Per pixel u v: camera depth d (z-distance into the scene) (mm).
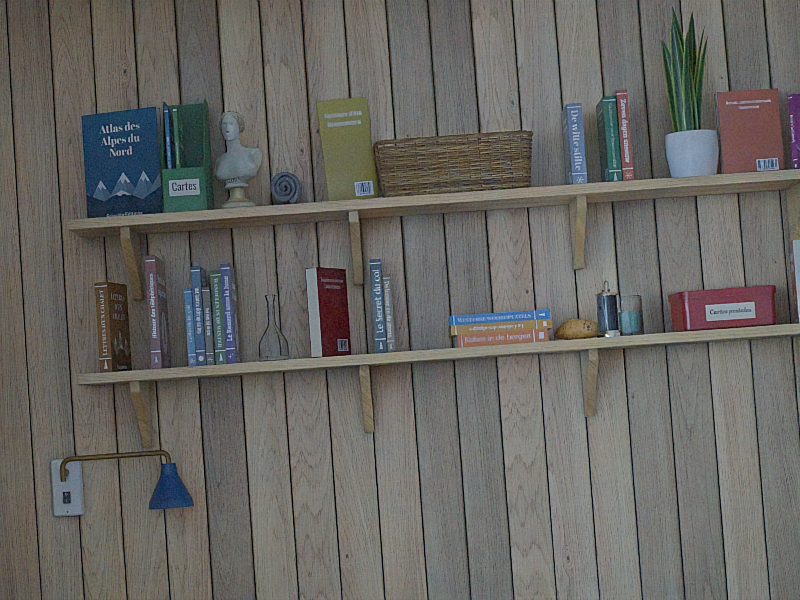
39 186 4262
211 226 4195
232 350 4079
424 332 4251
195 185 4063
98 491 4225
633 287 4262
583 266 4230
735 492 4237
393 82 4283
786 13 4301
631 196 4189
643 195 4186
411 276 4258
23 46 4280
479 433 4239
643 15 4298
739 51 4294
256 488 4228
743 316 4083
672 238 4269
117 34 4283
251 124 4275
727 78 4292
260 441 4234
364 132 4187
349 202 4054
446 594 4218
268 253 4258
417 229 4264
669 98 4189
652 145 4281
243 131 4273
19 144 4267
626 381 4253
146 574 4214
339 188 4166
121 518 4225
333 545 4222
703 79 4290
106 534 4219
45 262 4253
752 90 4179
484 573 4222
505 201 4107
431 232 4264
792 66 4294
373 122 4277
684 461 4240
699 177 4064
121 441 4231
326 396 4242
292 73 4282
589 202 4257
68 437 4231
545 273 4262
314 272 4059
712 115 4285
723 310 4081
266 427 4236
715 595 4224
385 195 4091
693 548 4229
